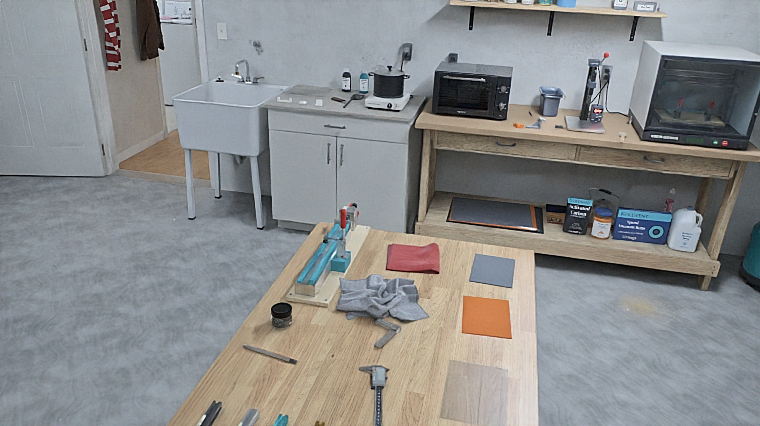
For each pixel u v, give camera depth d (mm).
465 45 3736
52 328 2911
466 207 3868
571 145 3260
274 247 3754
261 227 3968
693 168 3167
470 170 4065
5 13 4145
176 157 5184
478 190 4111
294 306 1624
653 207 3889
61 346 2789
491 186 4078
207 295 3228
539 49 3648
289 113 3560
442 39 3752
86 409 2430
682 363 2848
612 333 3049
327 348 1463
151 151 5301
